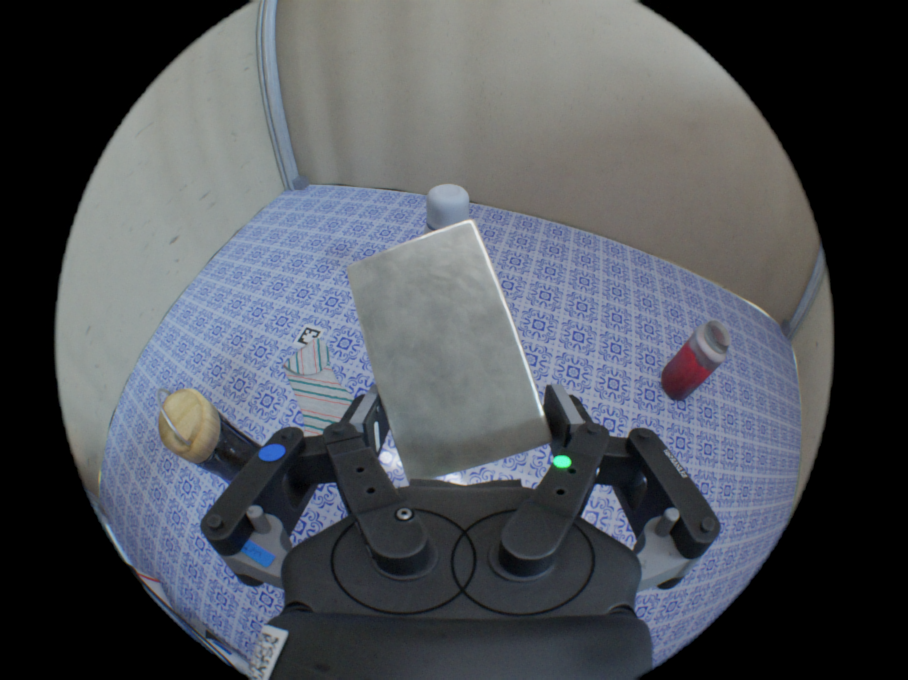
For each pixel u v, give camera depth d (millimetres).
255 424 446
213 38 231
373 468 81
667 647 159
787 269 430
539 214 744
